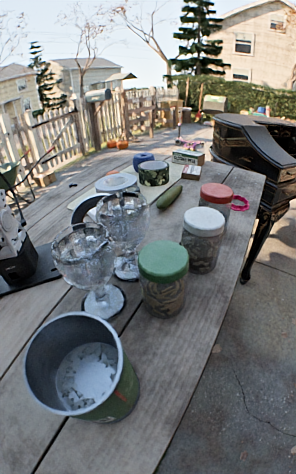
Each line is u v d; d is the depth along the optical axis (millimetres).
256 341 1169
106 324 206
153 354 323
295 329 1206
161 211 571
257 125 871
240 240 495
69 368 243
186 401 277
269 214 959
